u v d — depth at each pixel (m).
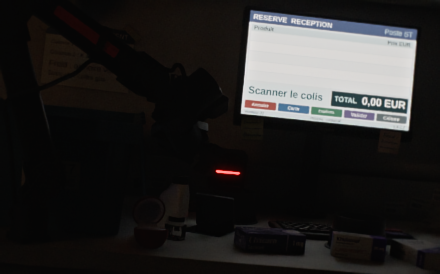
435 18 1.979
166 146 1.459
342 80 1.791
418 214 1.991
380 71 1.800
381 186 1.976
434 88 1.994
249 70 1.769
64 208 1.391
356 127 1.793
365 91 1.796
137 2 1.907
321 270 1.317
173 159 1.921
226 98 1.430
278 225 1.636
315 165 1.871
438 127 2.003
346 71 1.792
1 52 1.239
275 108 1.773
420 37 1.980
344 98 1.790
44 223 1.291
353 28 1.796
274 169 1.947
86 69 1.904
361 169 1.993
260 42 1.773
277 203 1.954
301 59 1.782
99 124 1.363
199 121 1.396
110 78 1.911
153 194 1.923
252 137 1.767
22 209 1.273
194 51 1.929
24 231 1.275
